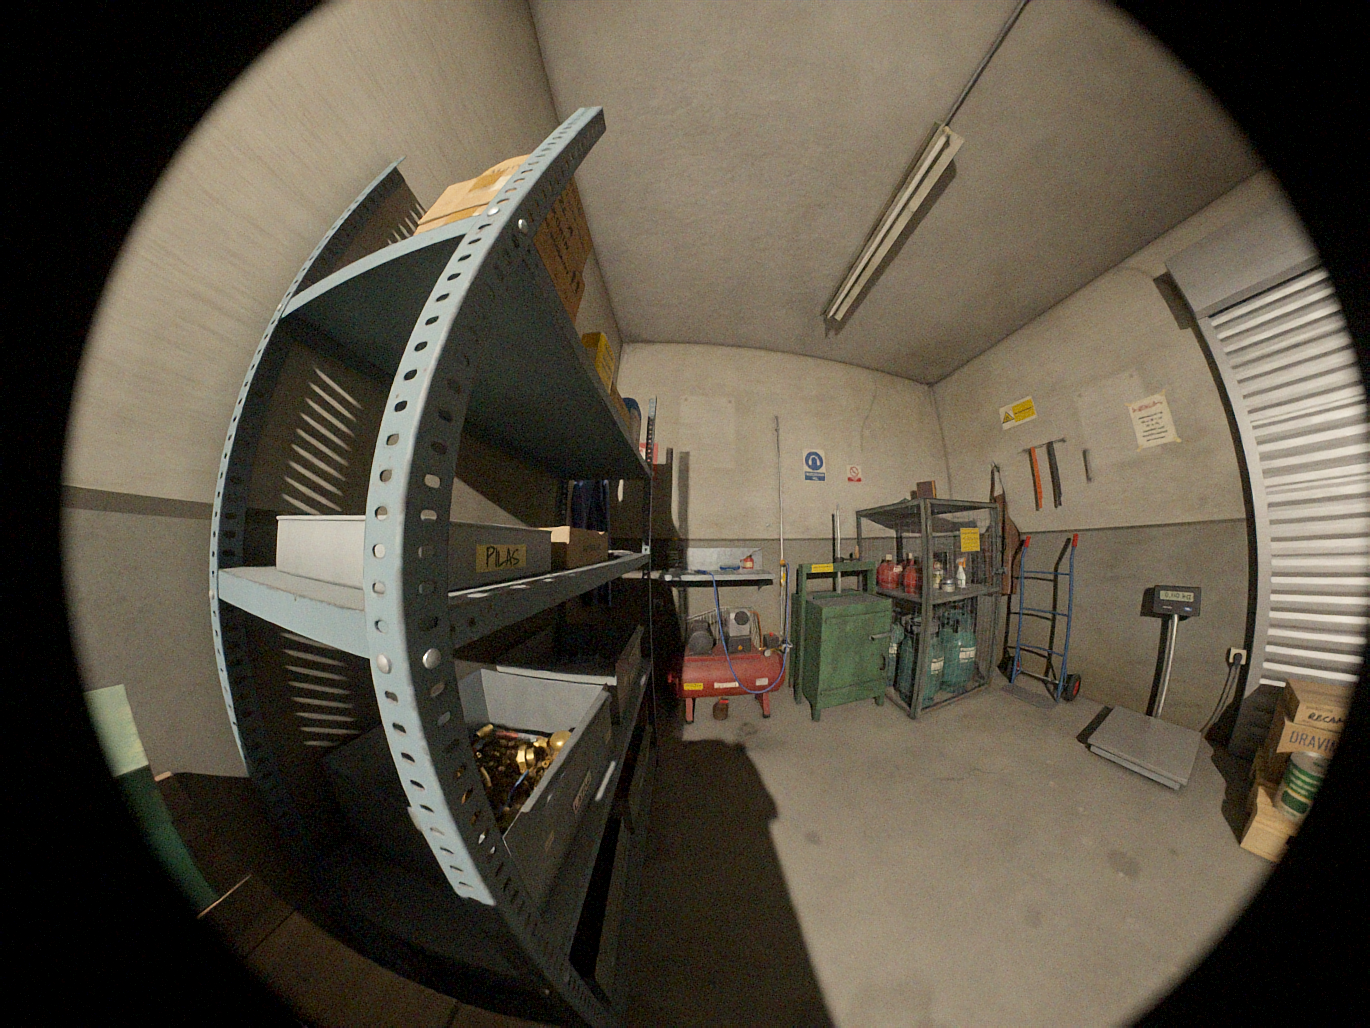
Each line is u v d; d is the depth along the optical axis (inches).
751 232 40.03
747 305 61.34
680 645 69.27
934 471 84.76
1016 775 23.40
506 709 20.09
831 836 23.85
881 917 11.57
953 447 82.22
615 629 39.84
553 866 7.70
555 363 15.16
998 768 26.40
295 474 6.31
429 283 6.90
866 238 36.36
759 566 73.55
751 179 28.91
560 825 9.69
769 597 73.32
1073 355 35.60
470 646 20.90
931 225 30.88
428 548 6.17
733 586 72.40
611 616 67.82
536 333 12.12
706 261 47.57
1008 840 14.35
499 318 10.35
